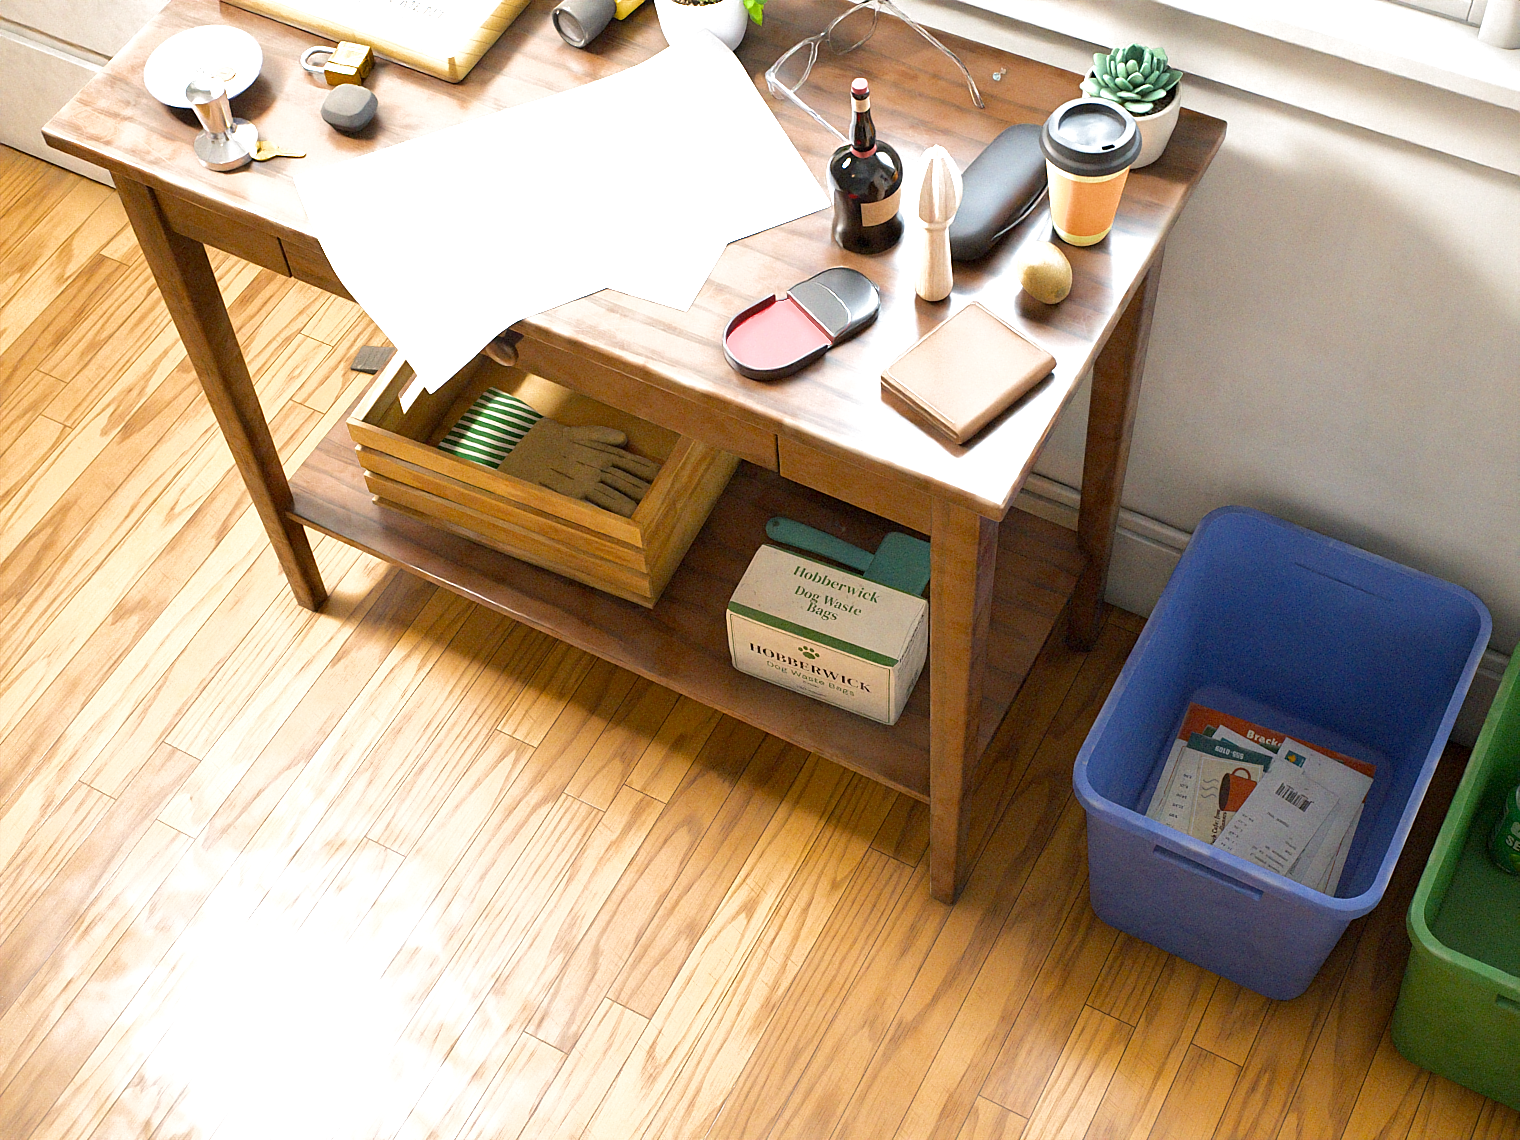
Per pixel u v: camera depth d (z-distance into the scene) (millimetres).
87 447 2749
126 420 2772
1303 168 1886
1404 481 2130
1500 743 2238
